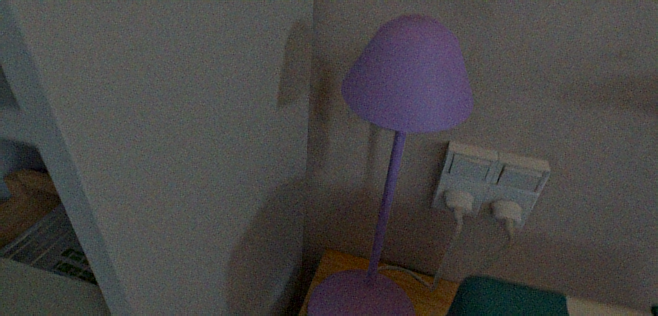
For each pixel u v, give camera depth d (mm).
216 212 310
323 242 657
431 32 276
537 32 396
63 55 150
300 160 518
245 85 309
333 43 462
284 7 349
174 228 255
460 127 477
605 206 481
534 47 405
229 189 324
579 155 455
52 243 545
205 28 238
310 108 520
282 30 357
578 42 391
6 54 142
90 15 158
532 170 455
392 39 280
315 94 506
